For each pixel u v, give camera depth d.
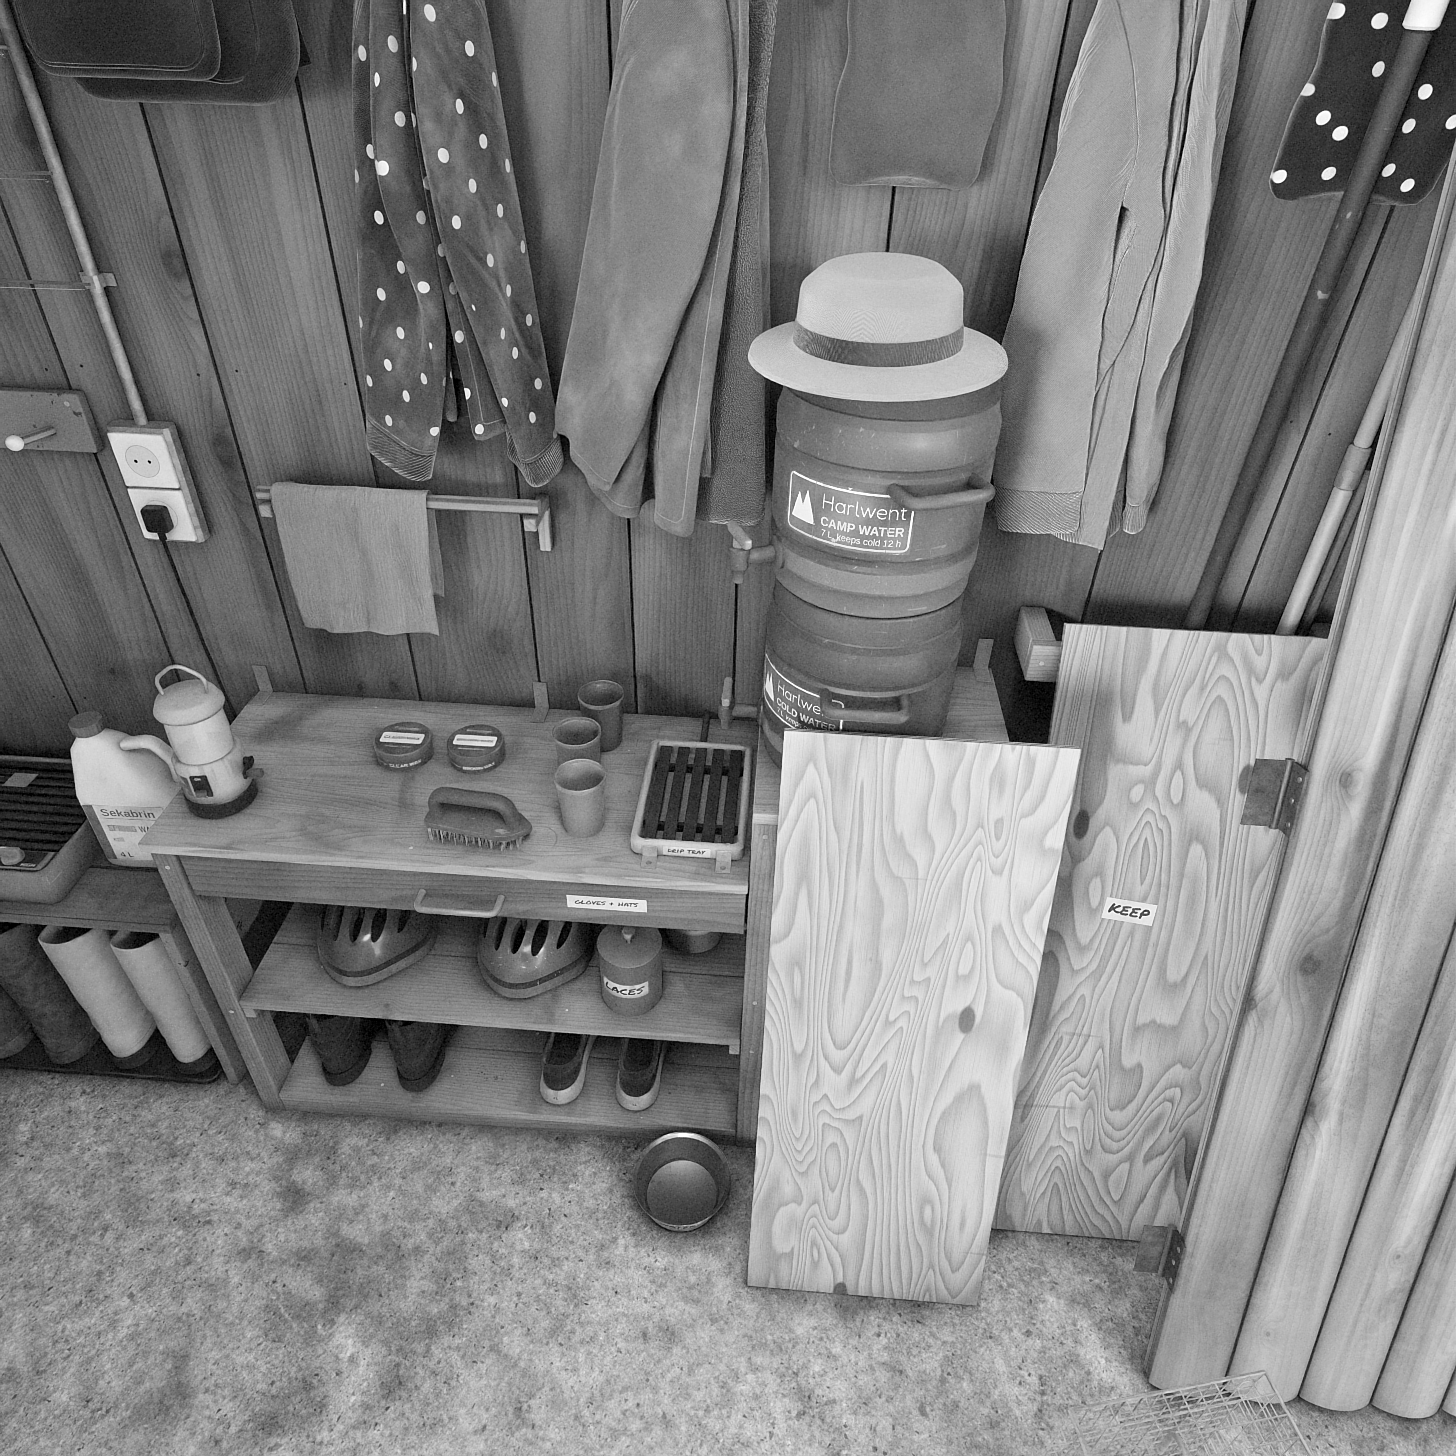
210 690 1.449
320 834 1.503
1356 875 1.233
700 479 1.367
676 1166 1.825
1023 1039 1.445
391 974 1.718
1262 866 1.542
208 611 1.703
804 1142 1.542
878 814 1.328
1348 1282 1.454
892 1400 1.537
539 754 1.668
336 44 1.197
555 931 1.700
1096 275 1.152
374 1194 1.776
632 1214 1.758
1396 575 1.109
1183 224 1.082
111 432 1.479
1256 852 1.537
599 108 1.216
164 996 1.814
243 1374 1.546
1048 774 1.291
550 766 1.643
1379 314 1.290
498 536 1.577
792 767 1.311
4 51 1.227
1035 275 1.205
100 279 1.370
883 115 1.125
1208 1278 1.457
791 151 1.229
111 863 1.763
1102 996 1.617
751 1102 1.771
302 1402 1.518
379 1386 1.537
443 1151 1.843
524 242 1.278
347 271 1.353
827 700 1.261
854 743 1.292
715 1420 1.511
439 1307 1.629
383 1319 1.613
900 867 1.355
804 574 1.211
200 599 1.690
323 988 1.728
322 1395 1.526
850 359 1.049
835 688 1.280
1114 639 1.464
